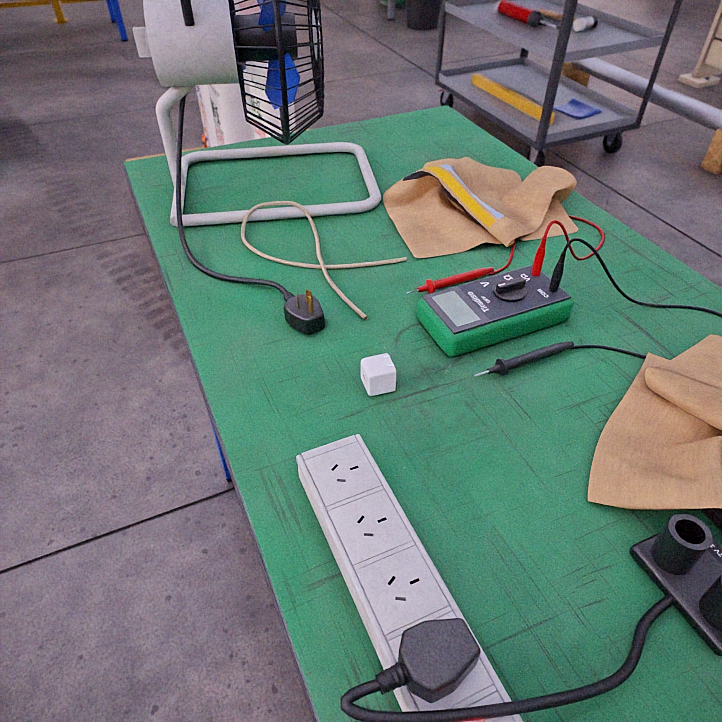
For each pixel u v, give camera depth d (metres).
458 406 0.564
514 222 0.766
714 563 0.436
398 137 1.016
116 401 1.656
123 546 1.334
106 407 1.640
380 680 0.345
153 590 1.260
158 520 1.382
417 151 0.976
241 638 1.188
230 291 0.698
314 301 0.646
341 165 0.939
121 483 1.457
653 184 2.577
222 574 1.285
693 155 2.779
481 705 0.352
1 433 1.574
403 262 0.741
